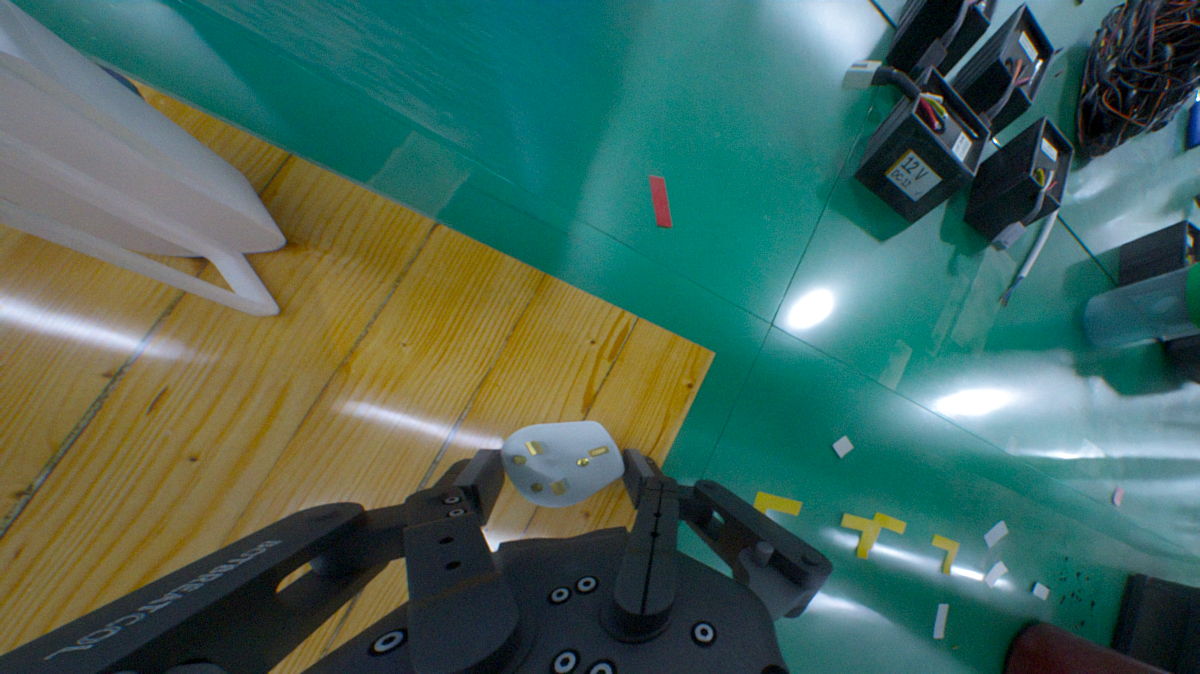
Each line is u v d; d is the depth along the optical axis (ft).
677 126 0.512
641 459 0.407
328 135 0.362
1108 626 1.127
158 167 0.242
